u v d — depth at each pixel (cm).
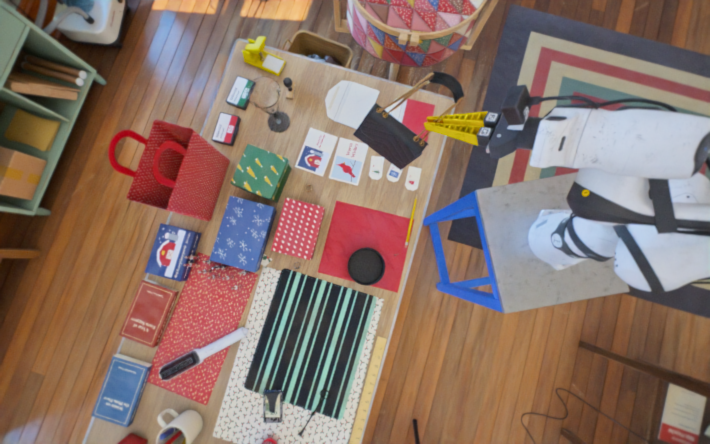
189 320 91.3
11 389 159.7
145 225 169.7
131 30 184.3
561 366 159.0
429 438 155.3
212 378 89.2
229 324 91.0
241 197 95.7
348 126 98.3
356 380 88.8
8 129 164.1
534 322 162.0
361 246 93.6
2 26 127.0
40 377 160.3
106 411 86.3
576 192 51.6
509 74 178.4
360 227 94.3
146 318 89.3
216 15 185.1
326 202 95.3
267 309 91.5
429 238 167.6
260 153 88.2
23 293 165.7
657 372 119.3
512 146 50.6
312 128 98.2
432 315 162.6
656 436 115.9
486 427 155.7
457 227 167.7
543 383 158.1
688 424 116.0
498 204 96.0
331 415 87.5
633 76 177.7
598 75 177.9
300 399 88.0
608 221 49.1
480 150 173.0
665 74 177.7
